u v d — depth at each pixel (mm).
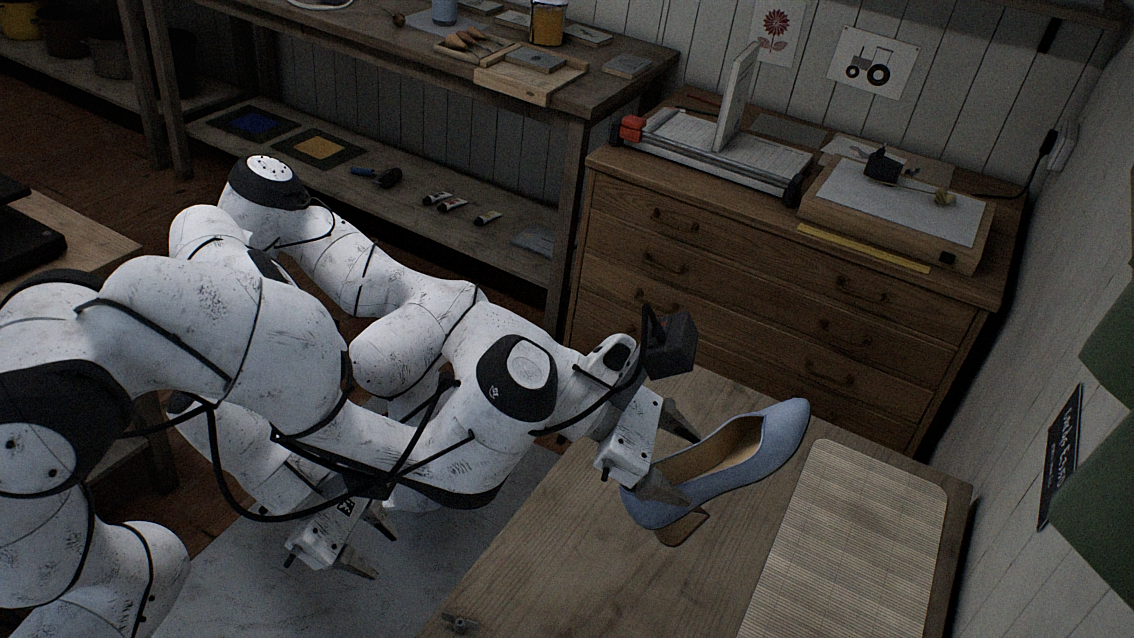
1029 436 1183
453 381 809
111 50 3571
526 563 1136
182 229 1146
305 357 677
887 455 1378
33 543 699
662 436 1360
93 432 605
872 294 1974
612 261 2331
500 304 2967
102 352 623
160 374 644
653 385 1460
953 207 2039
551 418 876
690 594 1122
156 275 635
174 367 641
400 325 1194
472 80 2376
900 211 1993
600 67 2470
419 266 3107
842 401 2162
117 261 1704
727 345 2268
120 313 620
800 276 2050
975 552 1202
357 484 859
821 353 2125
